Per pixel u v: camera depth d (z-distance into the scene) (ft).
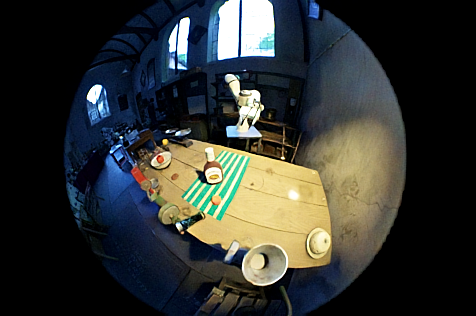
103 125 5.993
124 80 6.752
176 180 1.839
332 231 0.815
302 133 4.376
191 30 2.740
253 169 2.219
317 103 2.621
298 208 1.345
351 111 0.873
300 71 3.348
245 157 2.570
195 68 4.788
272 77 4.373
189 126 7.727
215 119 7.915
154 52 4.356
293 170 2.177
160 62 5.414
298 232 0.987
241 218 1.296
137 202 3.017
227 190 1.721
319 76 2.017
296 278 0.651
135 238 1.529
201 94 6.717
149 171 1.956
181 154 2.649
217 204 1.413
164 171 2.023
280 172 2.131
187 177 1.940
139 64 5.723
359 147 0.733
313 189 1.639
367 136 0.509
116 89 5.953
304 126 4.155
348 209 0.693
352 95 0.701
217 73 5.357
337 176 1.323
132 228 1.817
